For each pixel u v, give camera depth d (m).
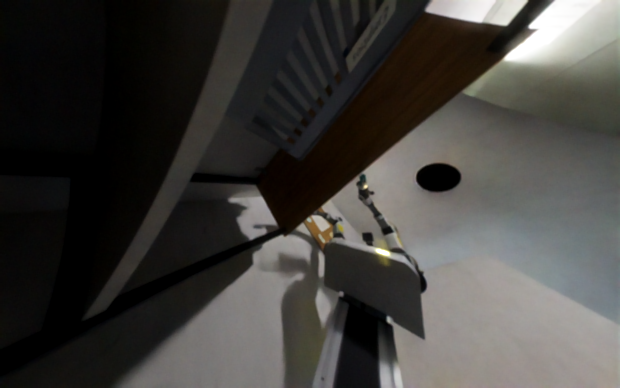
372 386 0.415
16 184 0.387
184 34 0.111
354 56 0.186
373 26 0.174
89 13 0.272
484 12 0.961
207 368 0.428
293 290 0.742
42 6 0.260
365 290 0.646
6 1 0.253
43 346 0.237
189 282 0.503
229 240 0.688
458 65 0.416
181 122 0.114
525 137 1.428
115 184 0.242
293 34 0.137
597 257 1.288
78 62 0.296
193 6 0.101
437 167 1.638
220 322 0.491
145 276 0.457
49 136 0.347
